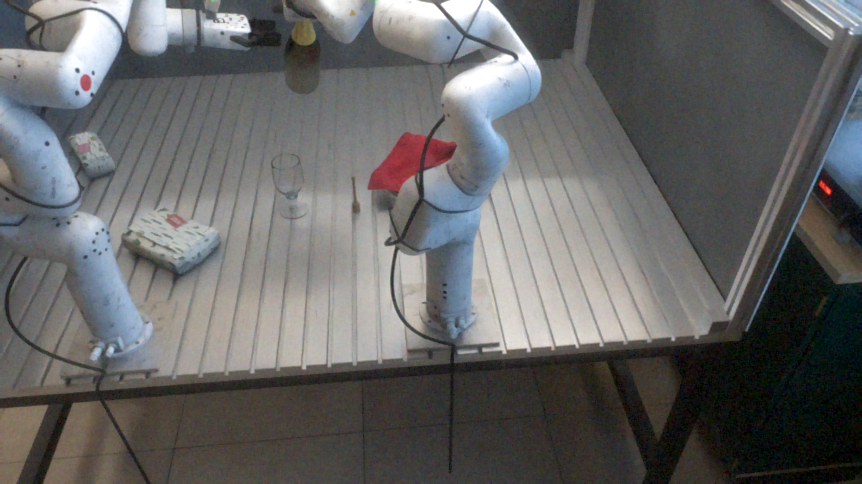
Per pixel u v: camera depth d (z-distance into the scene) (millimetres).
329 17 1154
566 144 1937
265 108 2103
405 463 2070
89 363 1318
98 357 1295
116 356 1324
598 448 2106
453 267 1272
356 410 2219
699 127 1530
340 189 1775
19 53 1008
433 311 1370
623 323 1409
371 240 1617
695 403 1570
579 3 2233
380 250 1589
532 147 1926
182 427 2170
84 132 1892
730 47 1372
